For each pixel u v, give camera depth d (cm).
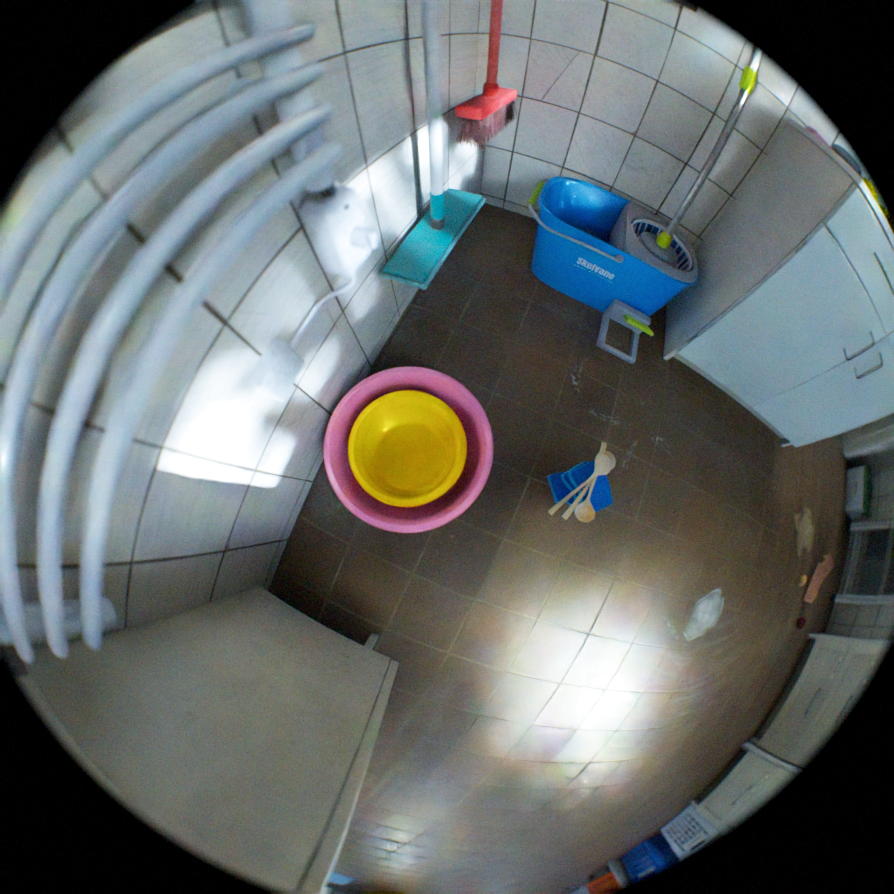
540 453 70.1
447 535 66.0
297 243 32.1
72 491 12.9
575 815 37.1
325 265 32.8
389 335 76.8
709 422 71.7
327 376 56.2
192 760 8.7
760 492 66.0
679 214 47.4
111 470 12.0
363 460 63.5
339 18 8.6
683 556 63.0
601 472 56.1
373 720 30.7
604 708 52.9
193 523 32.4
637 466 69.1
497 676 57.4
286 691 28.8
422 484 67.7
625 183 59.0
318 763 18.0
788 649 46.7
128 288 9.6
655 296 63.0
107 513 11.9
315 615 61.1
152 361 13.5
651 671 55.0
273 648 37.2
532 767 48.1
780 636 50.1
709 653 54.1
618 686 54.7
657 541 64.4
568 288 77.3
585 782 43.8
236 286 26.7
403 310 78.1
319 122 14.4
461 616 61.5
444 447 69.5
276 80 8.4
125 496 20.1
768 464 68.1
